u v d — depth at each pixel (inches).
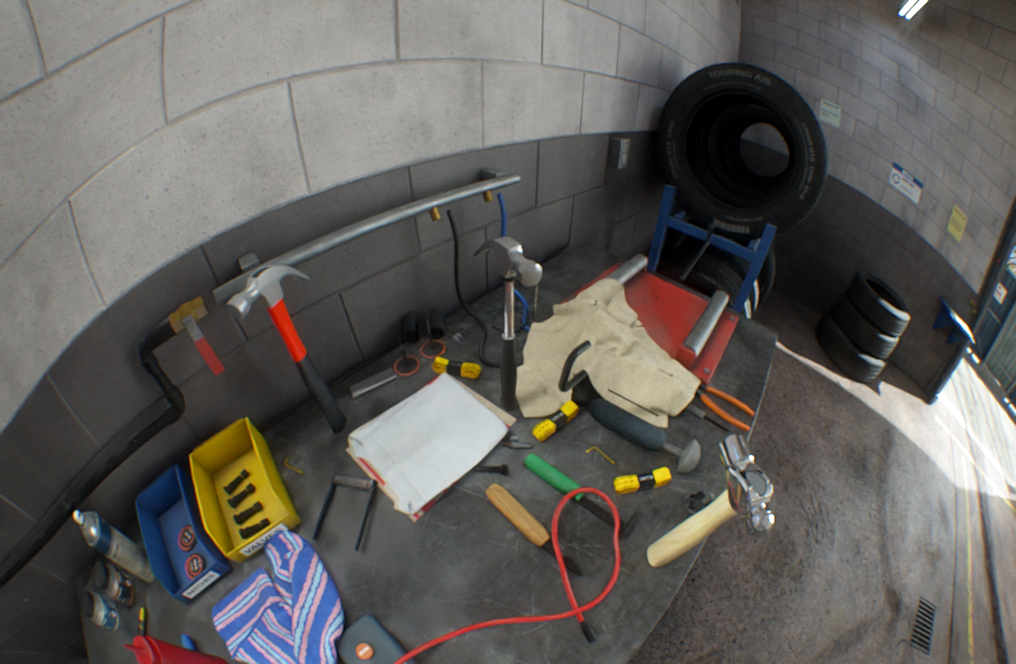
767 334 30.61
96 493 10.06
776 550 40.46
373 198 22.27
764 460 54.11
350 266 23.62
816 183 31.85
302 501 17.90
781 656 25.56
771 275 65.61
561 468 20.53
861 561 32.41
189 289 14.82
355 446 20.58
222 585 12.49
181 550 13.06
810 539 40.13
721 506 10.52
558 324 29.86
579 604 14.32
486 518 18.07
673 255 64.52
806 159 31.25
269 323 20.43
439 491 18.41
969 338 31.09
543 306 33.19
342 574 14.90
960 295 37.01
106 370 10.89
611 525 17.50
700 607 36.25
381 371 26.53
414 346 28.78
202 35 7.20
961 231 29.09
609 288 31.50
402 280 28.10
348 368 27.94
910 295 58.90
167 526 13.92
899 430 52.59
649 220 65.75
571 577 15.46
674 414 22.67
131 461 13.52
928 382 58.22
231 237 15.79
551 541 17.04
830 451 53.12
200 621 9.92
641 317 31.39
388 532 17.09
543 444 21.87
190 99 9.37
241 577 13.33
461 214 29.38
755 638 29.92
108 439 11.48
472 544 16.88
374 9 13.83
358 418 23.02
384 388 25.21
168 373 15.25
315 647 10.64
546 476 19.26
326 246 18.71
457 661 12.01
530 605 14.37
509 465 20.71
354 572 15.09
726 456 10.52
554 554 15.71
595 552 16.46
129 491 13.37
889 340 56.58
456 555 16.37
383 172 21.84
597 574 15.51
